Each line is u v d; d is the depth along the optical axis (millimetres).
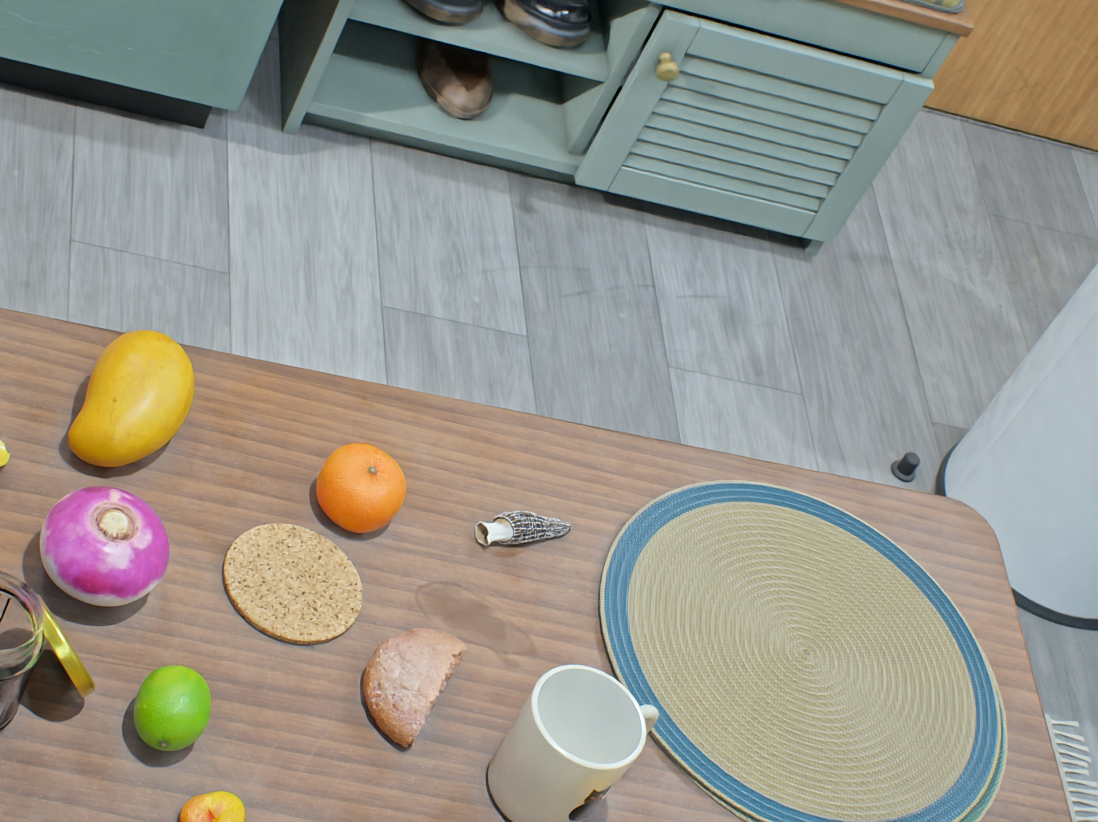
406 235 3231
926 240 3650
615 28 3292
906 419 3377
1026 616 3219
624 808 1784
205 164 3173
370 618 1806
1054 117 3896
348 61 3315
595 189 3436
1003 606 2070
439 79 3320
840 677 1935
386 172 3294
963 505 2131
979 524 2123
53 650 1679
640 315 3306
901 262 3594
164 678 1647
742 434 3234
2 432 1786
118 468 1806
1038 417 3118
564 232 3354
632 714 1727
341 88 3275
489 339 3167
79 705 1665
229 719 1704
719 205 3412
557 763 1680
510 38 3248
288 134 3268
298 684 1744
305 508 1849
